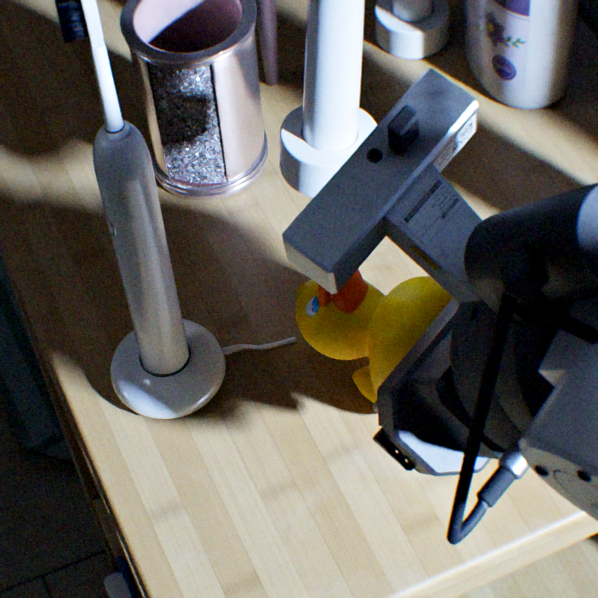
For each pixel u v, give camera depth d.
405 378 0.602
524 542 0.687
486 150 0.837
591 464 0.403
